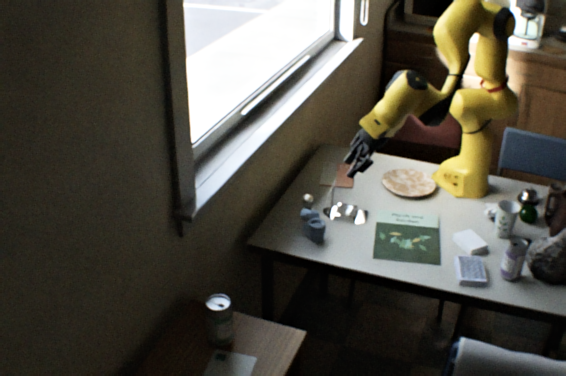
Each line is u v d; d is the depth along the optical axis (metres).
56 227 1.040
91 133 1.087
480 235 1.892
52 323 1.072
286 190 2.130
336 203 2.058
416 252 1.810
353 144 1.746
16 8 0.834
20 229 0.948
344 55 2.472
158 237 1.406
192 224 1.532
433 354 2.437
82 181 1.090
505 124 3.350
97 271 1.190
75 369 1.166
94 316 1.205
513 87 3.221
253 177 1.906
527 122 3.292
